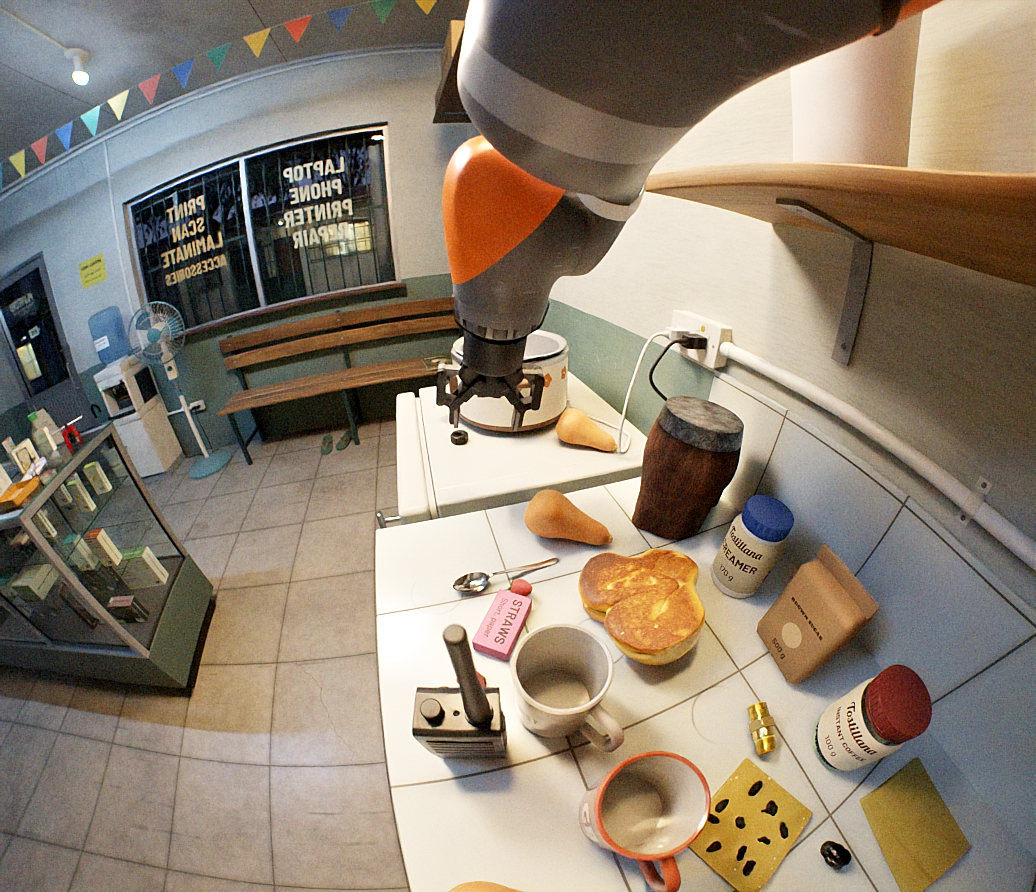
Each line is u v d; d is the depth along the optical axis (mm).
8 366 1197
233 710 850
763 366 408
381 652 347
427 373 2171
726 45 58
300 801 643
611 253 735
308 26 832
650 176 279
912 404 221
